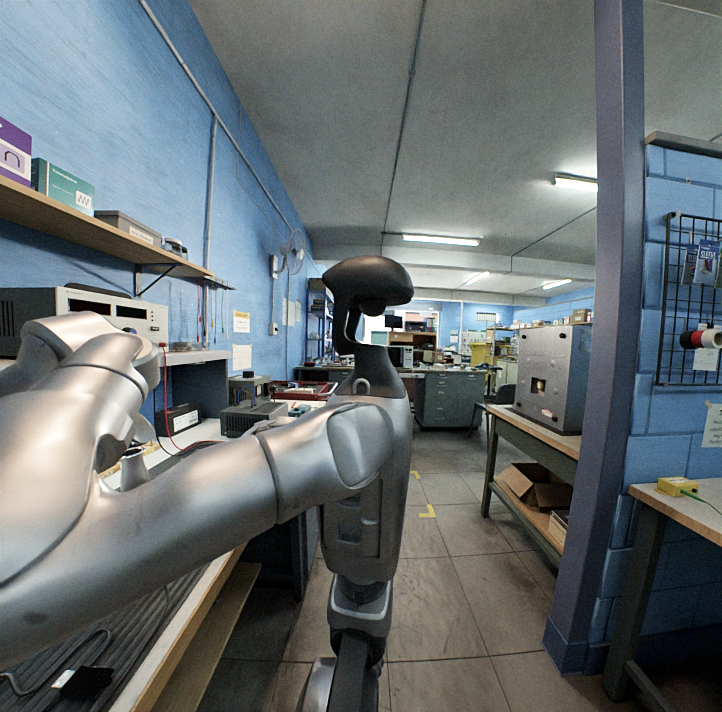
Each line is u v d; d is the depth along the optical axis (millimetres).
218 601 707
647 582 525
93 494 89
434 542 1179
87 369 129
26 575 64
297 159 1757
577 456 734
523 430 1061
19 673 173
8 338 361
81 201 478
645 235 538
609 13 528
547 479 1278
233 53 1013
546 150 1534
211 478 109
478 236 3018
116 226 541
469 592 904
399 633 757
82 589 70
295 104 1294
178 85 827
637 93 515
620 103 523
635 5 498
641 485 557
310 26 918
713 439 578
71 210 416
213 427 835
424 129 1456
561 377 938
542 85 1112
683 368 535
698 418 573
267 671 635
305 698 239
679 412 570
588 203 2081
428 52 1009
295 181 2032
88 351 140
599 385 606
